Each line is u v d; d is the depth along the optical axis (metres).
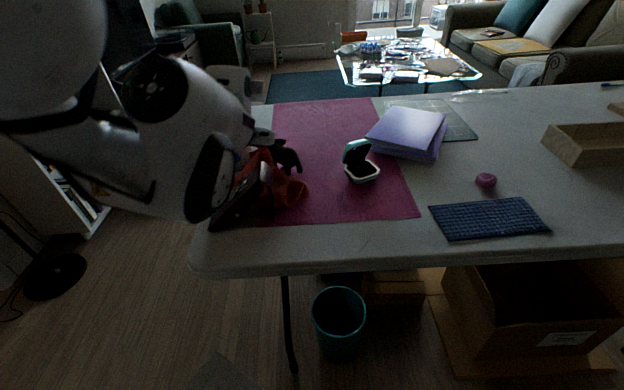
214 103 0.320
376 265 0.576
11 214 1.505
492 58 2.459
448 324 1.187
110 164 0.323
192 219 0.339
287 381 1.075
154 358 1.164
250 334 1.214
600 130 0.799
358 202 0.685
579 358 1.065
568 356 1.071
